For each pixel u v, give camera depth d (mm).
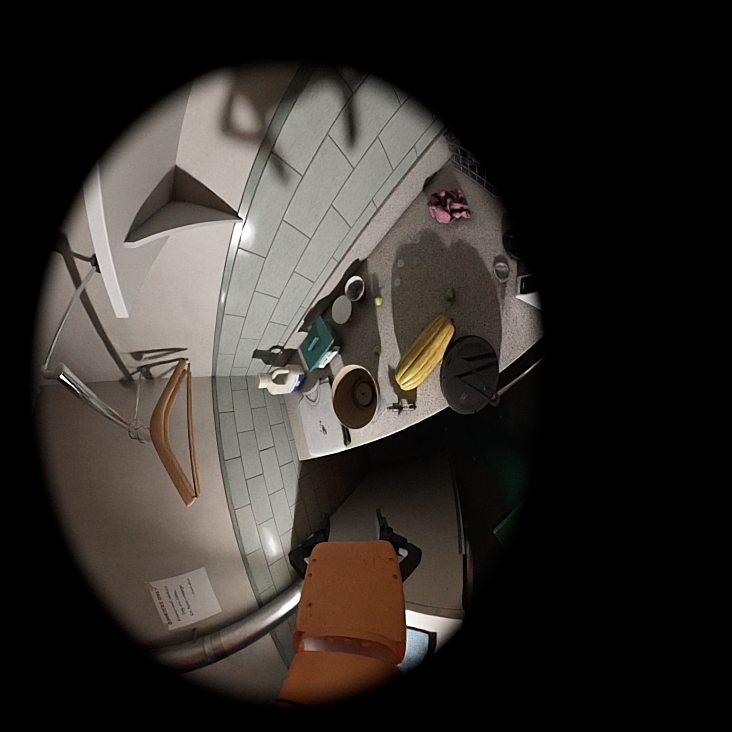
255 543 487
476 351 132
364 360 436
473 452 421
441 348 198
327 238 321
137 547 218
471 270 126
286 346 700
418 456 597
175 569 268
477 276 116
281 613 295
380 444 1108
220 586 324
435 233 179
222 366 669
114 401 355
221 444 601
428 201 161
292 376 658
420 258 236
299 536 597
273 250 320
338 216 269
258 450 695
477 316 137
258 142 114
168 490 396
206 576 319
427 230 195
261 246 300
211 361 611
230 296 390
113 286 68
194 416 582
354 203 239
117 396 371
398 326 328
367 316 413
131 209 52
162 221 101
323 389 561
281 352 730
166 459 300
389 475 790
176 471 305
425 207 175
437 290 216
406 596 125
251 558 445
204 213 162
